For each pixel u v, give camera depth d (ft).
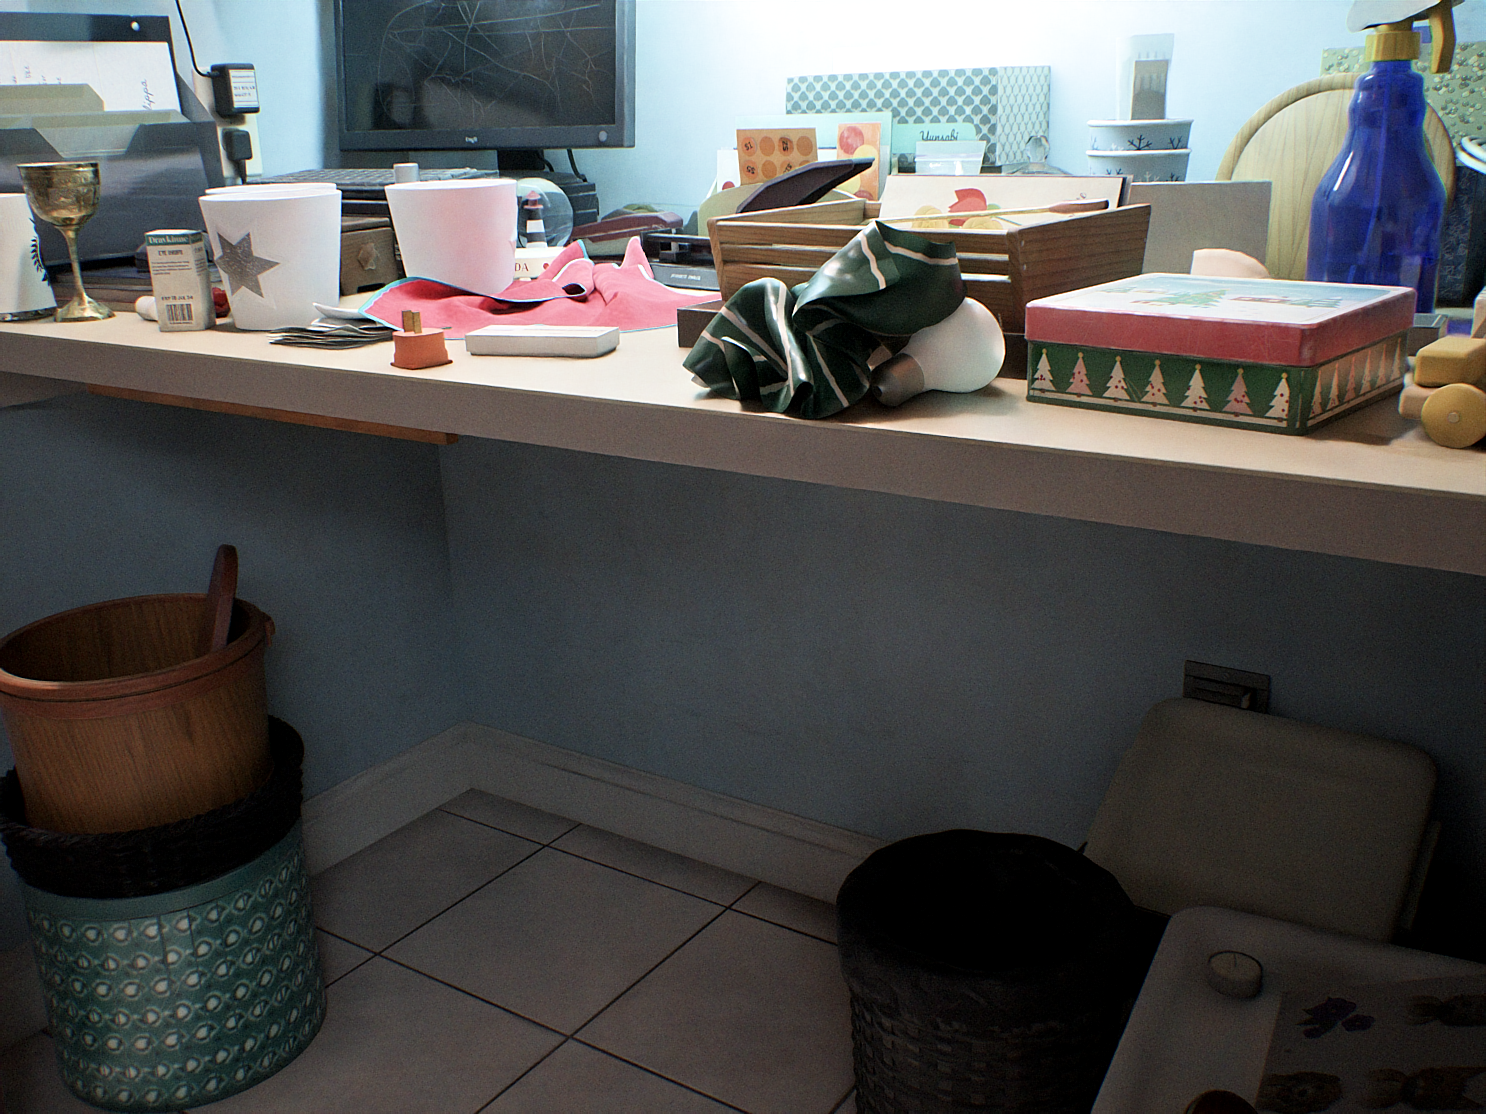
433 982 5.586
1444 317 3.203
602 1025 5.290
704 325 3.504
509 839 6.651
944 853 4.291
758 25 5.142
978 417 2.699
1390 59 3.323
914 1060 3.810
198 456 5.635
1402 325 2.727
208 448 5.667
